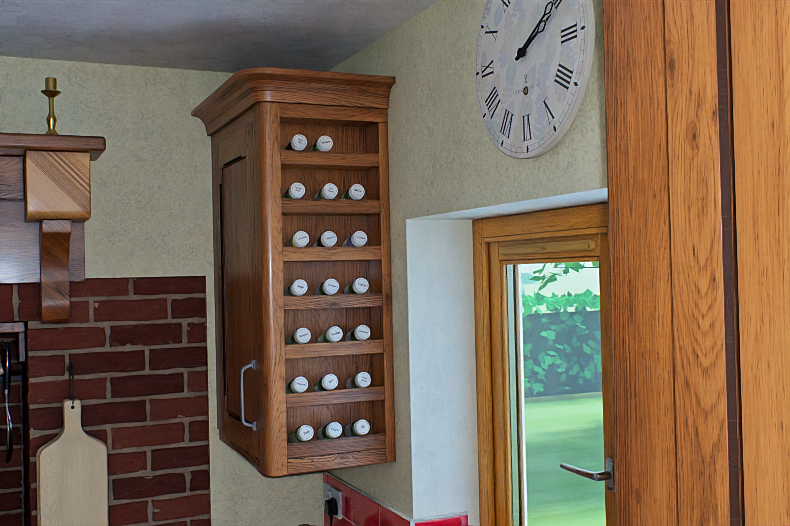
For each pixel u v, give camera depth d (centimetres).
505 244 223.0
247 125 235.2
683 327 86.5
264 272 222.8
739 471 81.2
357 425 230.8
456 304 233.3
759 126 78.7
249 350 238.8
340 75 225.5
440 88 209.1
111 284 261.8
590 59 152.2
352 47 250.4
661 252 89.2
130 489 262.7
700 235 84.2
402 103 228.6
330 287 228.2
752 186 79.5
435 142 211.9
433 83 212.4
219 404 268.1
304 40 241.7
